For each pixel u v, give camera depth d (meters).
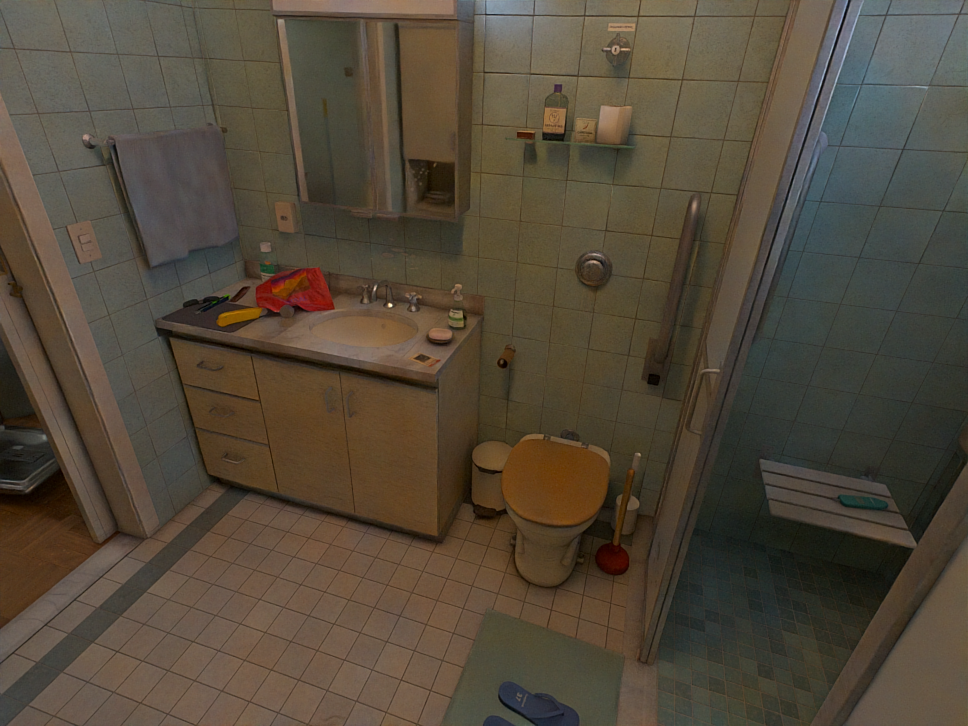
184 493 2.282
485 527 2.251
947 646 0.345
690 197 1.635
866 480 1.920
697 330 1.893
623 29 1.558
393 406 1.841
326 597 1.934
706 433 1.301
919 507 1.945
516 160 1.816
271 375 1.953
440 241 2.038
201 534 2.172
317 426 2.002
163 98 1.869
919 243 1.580
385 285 2.068
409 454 1.923
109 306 1.811
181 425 2.198
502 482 1.859
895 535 1.676
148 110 1.824
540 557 1.952
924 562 0.369
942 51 1.383
